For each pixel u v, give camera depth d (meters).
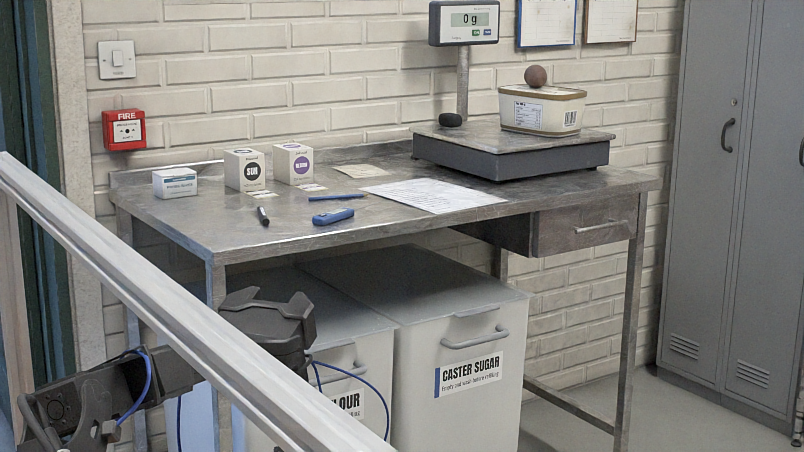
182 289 0.513
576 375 3.403
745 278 3.105
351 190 2.323
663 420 3.168
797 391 3.011
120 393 0.712
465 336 2.276
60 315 2.330
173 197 2.233
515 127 2.550
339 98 2.629
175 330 0.491
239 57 2.443
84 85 2.231
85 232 0.617
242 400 0.416
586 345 3.397
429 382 2.249
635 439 3.041
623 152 3.284
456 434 2.338
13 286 0.889
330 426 0.375
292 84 2.542
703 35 3.108
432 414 2.279
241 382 0.413
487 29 2.703
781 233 2.970
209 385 2.138
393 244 2.837
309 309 0.985
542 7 2.923
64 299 2.327
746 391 3.162
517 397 2.424
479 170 2.416
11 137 2.345
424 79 2.769
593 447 2.990
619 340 3.488
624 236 2.499
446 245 2.948
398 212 2.126
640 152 3.331
